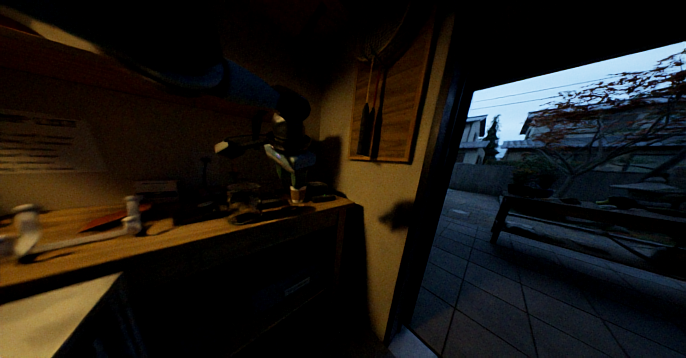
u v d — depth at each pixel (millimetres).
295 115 187
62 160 369
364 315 704
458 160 10281
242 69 132
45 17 72
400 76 441
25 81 322
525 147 8039
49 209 373
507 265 1187
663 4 969
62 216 342
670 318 817
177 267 294
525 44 1339
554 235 1409
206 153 543
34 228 238
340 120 707
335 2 496
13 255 198
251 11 540
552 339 680
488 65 1616
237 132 596
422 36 386
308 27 594
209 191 504
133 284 259
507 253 1358
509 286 974
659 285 1066
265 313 533
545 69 1344
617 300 915
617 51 1101
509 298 883
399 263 530
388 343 607
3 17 229
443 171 523
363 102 559
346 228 749
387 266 572
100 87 375
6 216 321
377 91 507
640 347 669
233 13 510
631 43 1063
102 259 220
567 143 7371
